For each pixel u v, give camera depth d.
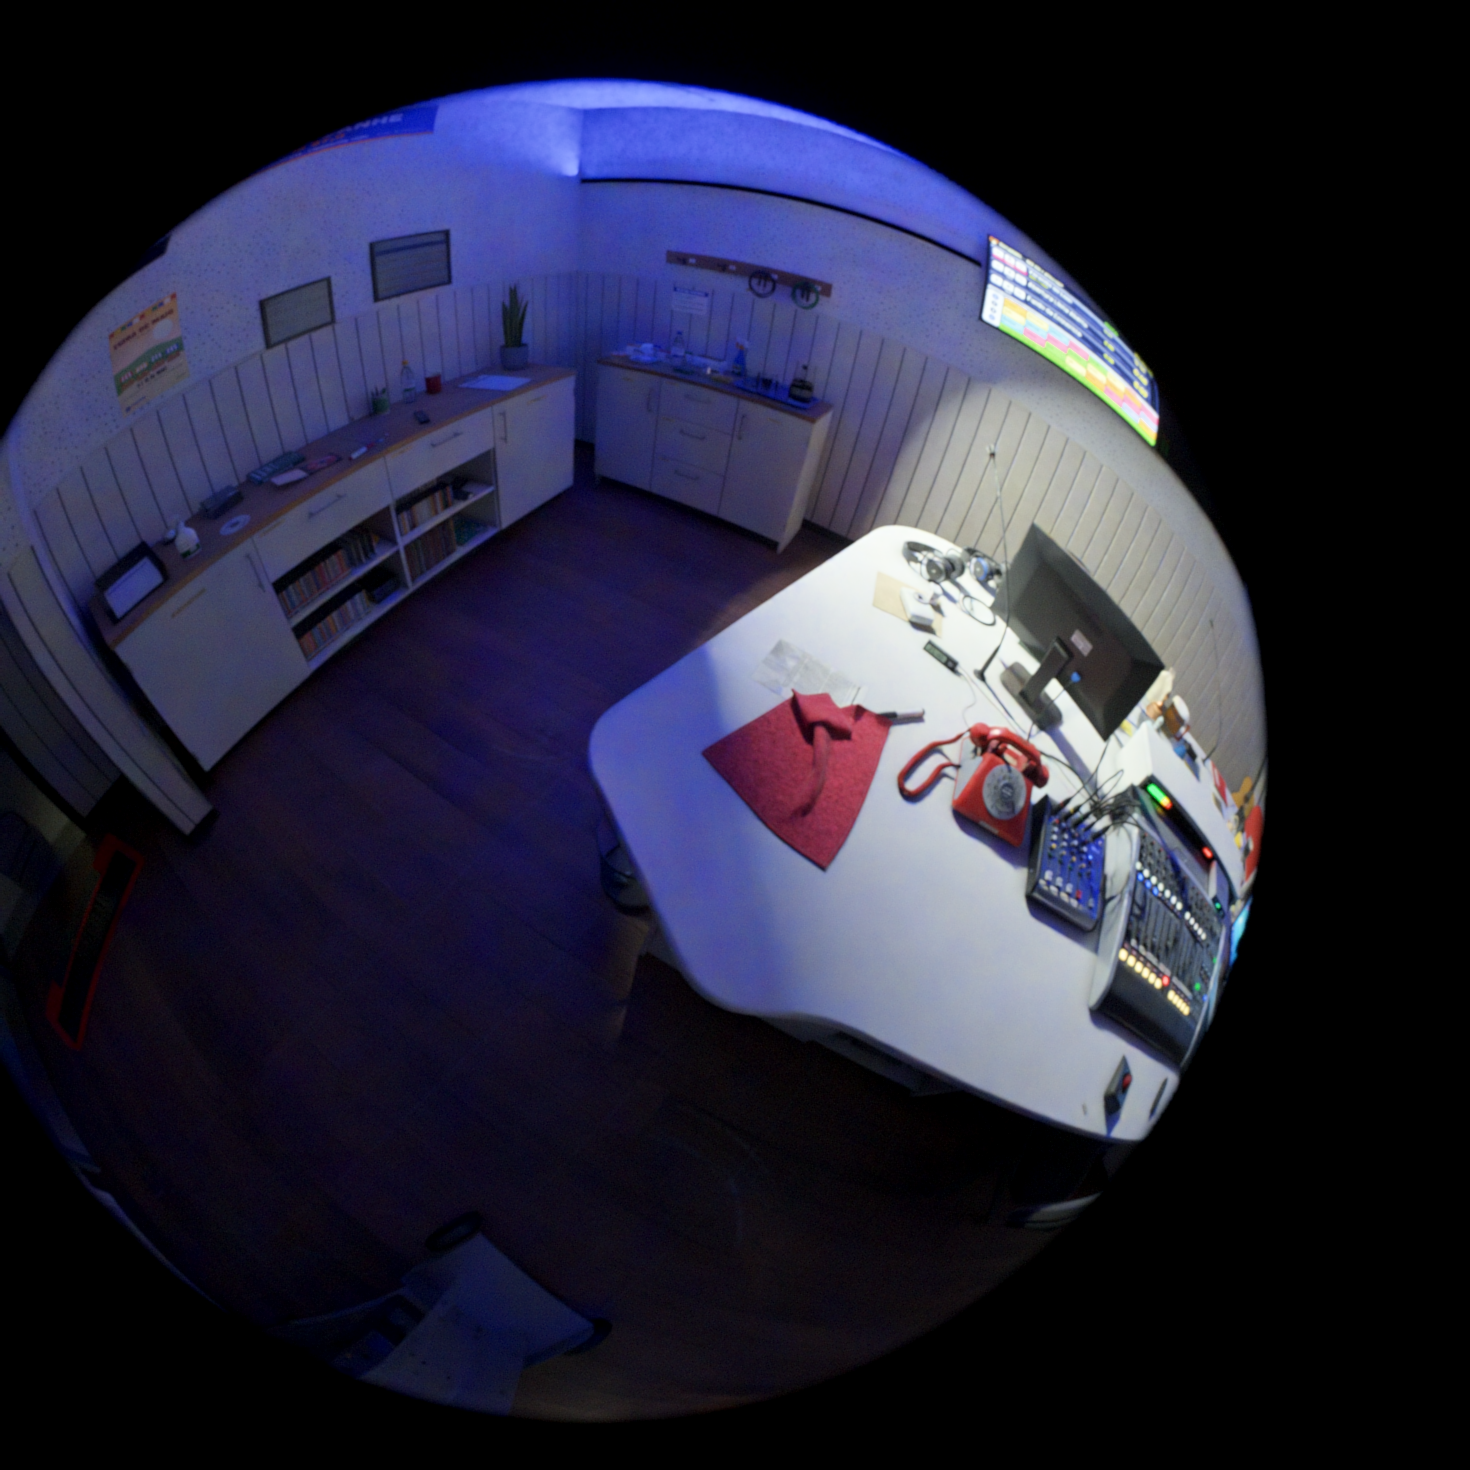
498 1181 1.122
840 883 0.863
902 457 2.217
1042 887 0.802
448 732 1.961
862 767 0.998
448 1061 1.317
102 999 1.220
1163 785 0.804
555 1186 1.122
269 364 1.416
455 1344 0.575
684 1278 0.941
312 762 1.864
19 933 1.238
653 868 0.877
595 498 2.956
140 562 1.358
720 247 1.848
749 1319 0.819
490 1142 1.189
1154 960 0.635
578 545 2.659
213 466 1.493
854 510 2.616
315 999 1.381
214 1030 1.267
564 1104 1.265
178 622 1.346
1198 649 1.427
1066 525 1.802
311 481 1.582
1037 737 1.073
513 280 2.068
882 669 1.166
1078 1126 0.515
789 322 2.019
